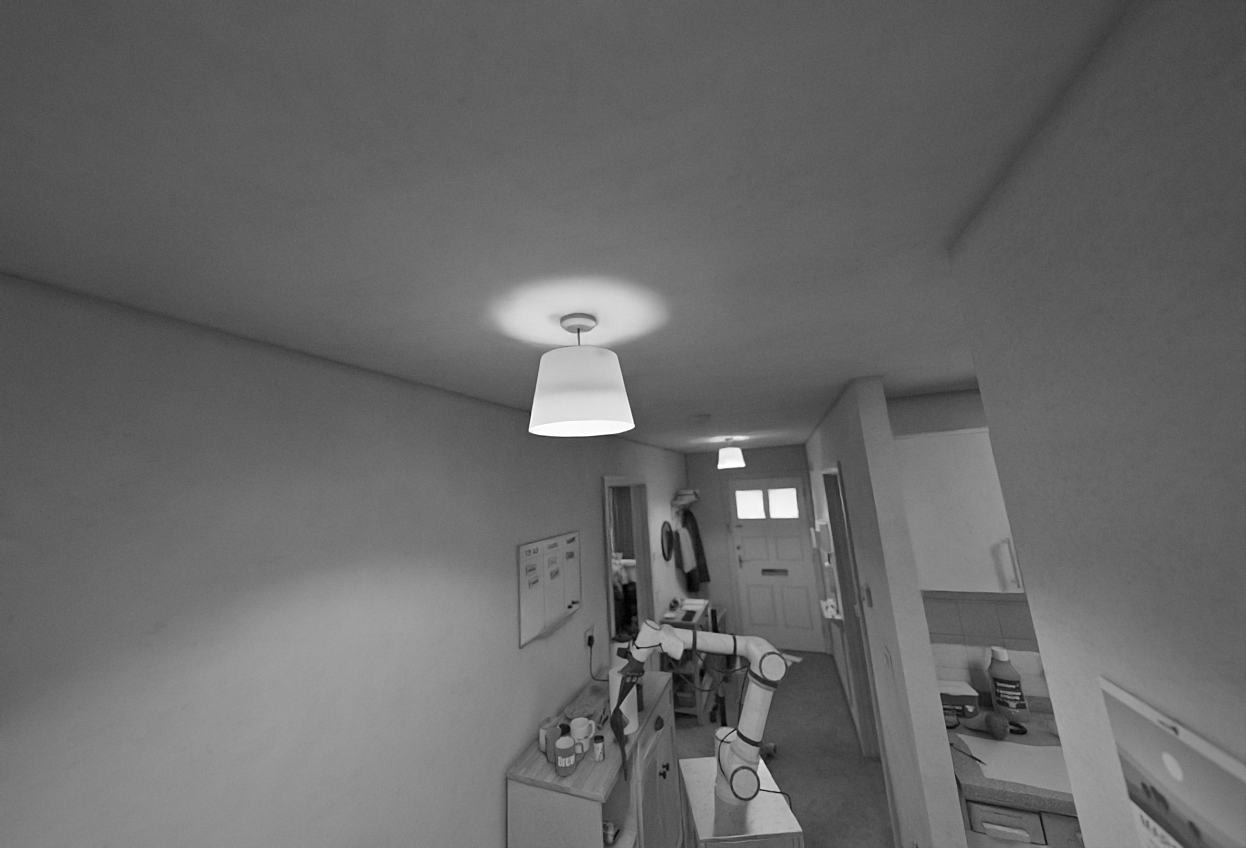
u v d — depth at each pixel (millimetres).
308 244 639
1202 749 381
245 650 910
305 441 1078
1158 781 435
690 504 5051
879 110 456
